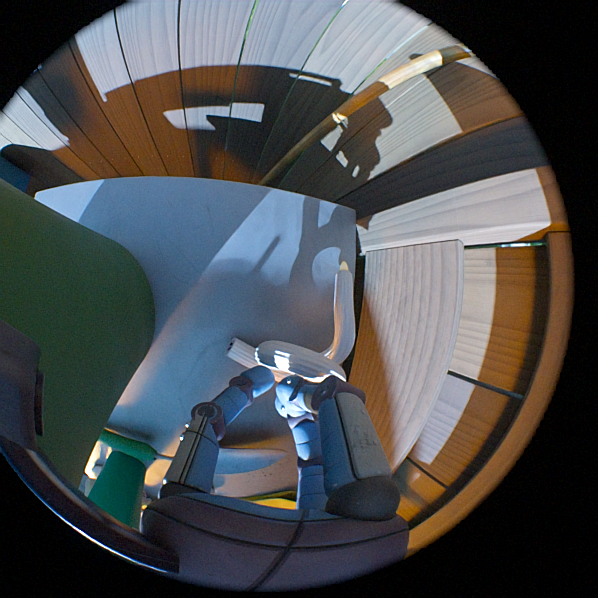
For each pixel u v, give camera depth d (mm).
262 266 209
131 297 124
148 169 696
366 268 239
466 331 118
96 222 160
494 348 77
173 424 188
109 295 91
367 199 294
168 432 186
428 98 106
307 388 85
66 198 143
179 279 189
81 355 52
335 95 297
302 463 74
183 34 111
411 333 156
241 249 203
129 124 375
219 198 195
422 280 150
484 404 65
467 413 82
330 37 122
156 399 183
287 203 213
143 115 357
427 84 90
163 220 182
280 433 223
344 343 161
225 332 202
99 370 64
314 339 227
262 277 209
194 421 74
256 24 109
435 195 116
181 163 681
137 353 127
